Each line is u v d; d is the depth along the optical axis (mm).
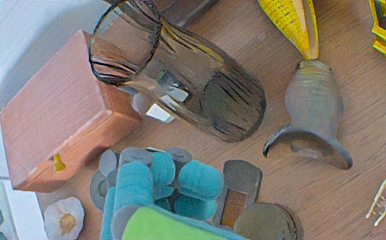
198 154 478
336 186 396
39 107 508
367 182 379
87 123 462
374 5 288
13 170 533
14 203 973
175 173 180
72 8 527
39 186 559
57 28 549
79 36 475
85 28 578
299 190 417
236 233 400
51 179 555
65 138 479
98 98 454
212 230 133
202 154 475
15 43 530
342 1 385
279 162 428
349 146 389
